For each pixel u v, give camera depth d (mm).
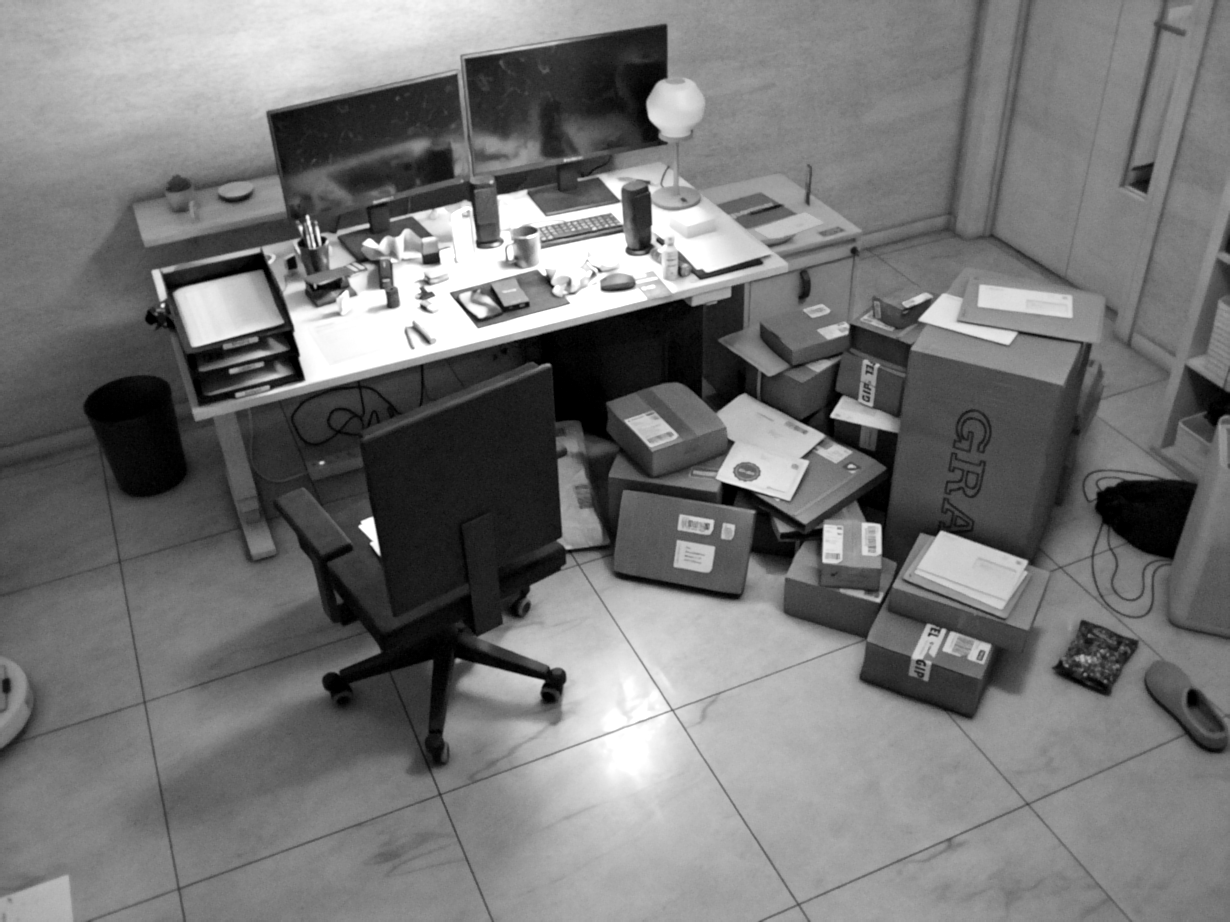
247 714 3019
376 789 2821
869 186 4752
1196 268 3893
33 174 3467
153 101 3493
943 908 2523
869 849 2645
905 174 4793
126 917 2569
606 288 3198
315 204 3304
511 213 3603
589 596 3320
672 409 3449
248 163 3708
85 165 3513
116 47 3372
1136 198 4181
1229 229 3283
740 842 2672
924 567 3016
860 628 3144
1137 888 2543
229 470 3436
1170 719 2904
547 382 2457
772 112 4381
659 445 3314
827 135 4536
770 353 3567
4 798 2831
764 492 3300
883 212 4855
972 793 2754
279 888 2616
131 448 3617
